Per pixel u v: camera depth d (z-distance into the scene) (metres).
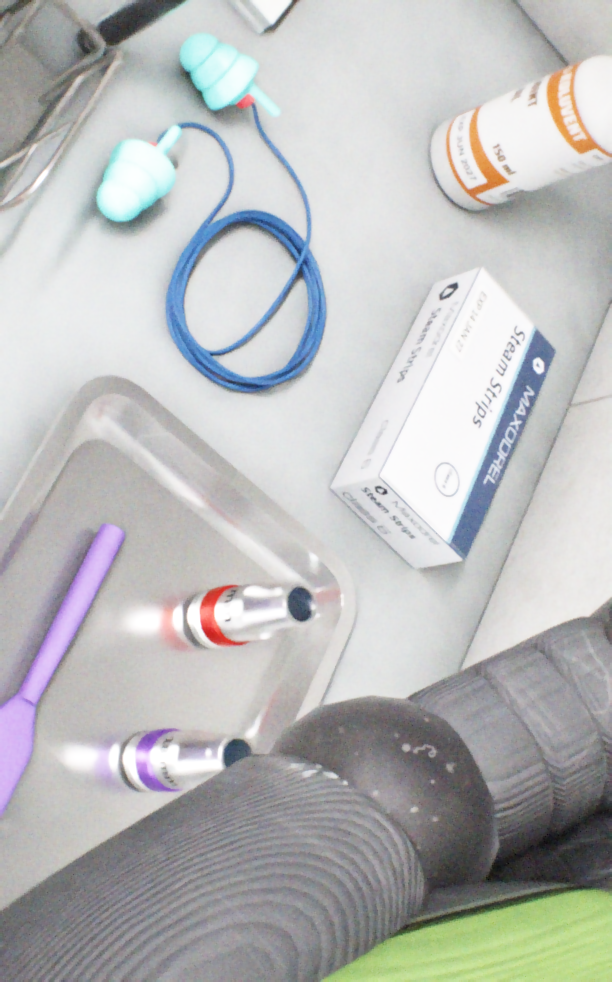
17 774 0.609
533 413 0.861
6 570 0.633
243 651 0.703
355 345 0.782
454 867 0.133
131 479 0.680
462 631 0.797
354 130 0.808
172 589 0.684
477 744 0.139
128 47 0.721
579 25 0.912
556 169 0.798
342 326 0.779
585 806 0.146
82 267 0.683
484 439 0.779
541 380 0.815
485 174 0.819
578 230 0.917
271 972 0.114
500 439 0.787
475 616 0.805
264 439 0.734
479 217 0.860
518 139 0.795
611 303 0.922
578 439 0.853
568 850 0.149
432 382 0.762
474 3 0.892
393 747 0.135
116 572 0.667
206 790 0.131
